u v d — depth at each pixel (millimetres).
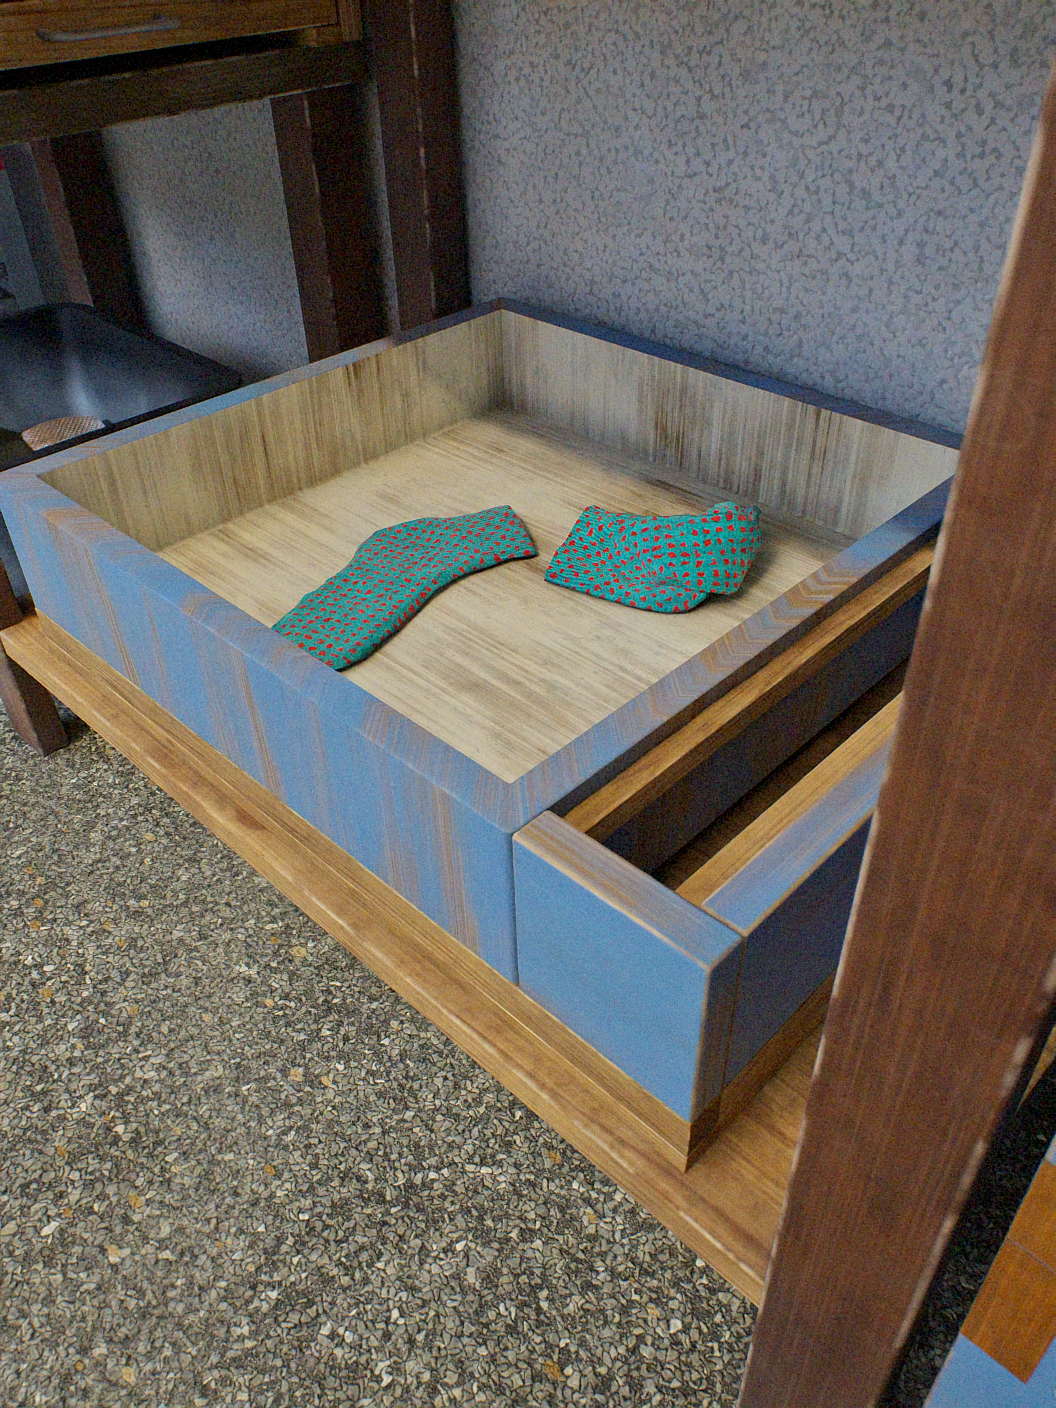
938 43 580
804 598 520
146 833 740
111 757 803
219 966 651
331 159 889
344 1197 539
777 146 668
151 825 746
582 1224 525
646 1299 498
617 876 384
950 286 633
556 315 835
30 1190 546
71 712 846
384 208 942
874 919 263
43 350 1206
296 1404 468
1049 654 199
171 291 1261
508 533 712
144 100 753
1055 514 187
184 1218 532
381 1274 509
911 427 665
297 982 641
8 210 1337
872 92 615
